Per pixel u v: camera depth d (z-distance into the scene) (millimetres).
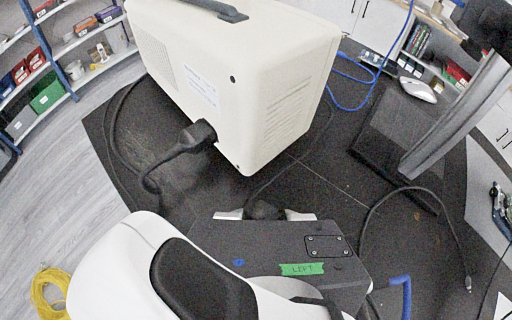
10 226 755
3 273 558
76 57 1442
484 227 195
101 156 259
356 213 225
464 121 133
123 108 312
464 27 115
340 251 115
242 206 229
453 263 176
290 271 100
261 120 156
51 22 994
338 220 221
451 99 1207
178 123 293
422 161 202
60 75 1126
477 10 89
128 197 228
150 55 256
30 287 588
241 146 181
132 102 320
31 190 932
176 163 257
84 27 1088
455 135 146
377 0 969
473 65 874
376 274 184
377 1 975
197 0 152
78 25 1106
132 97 327
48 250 749
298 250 120
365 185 245
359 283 87
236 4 165
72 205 920
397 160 243
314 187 243
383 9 986
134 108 312
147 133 283
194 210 224
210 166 256
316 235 135
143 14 181
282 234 139
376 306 161
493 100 93
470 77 895
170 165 255
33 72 917
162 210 222
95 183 1007
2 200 841
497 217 193
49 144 1152
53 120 1292
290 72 137
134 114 304
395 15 954
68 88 1253
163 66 231
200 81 166
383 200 227
